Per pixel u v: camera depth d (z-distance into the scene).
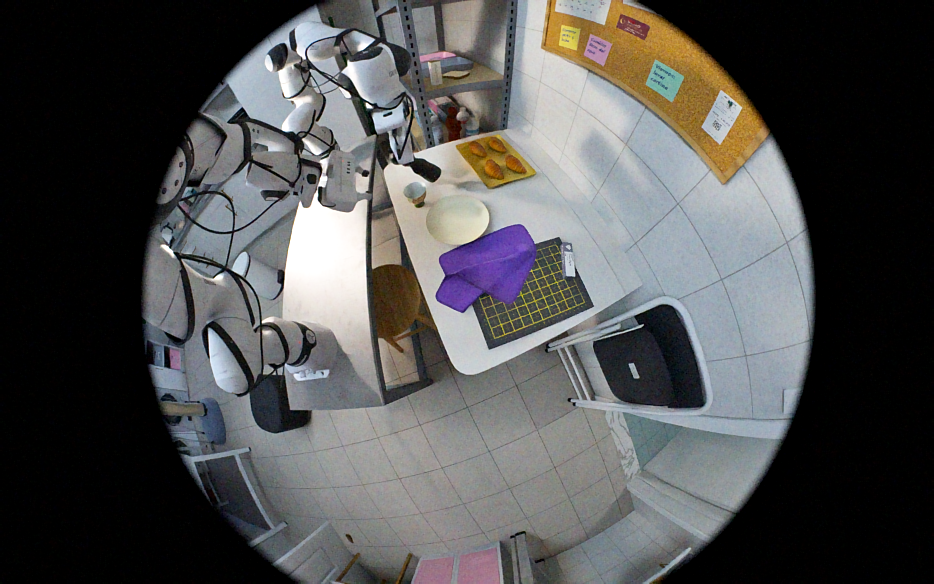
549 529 0.869
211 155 0.098
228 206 0.892
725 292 0.279
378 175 1.643
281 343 0.356
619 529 0.739
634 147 0.368
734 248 0.228
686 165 0.263
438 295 0.551
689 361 0.424
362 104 1.184
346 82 0.243
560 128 0.566
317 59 0.213
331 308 0.601
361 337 0.576
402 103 0.321
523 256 0.563
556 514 0.909
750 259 0.193
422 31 0.823
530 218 0.614
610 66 0.252
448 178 0.665
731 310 0.269
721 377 0.312
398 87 0.292
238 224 1.096
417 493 0.976
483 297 0.546
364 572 0.628
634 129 0.335
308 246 0.669
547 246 0.585
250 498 0.719
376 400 0.527
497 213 0.620
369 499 0.939
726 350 0.294
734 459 0.369
